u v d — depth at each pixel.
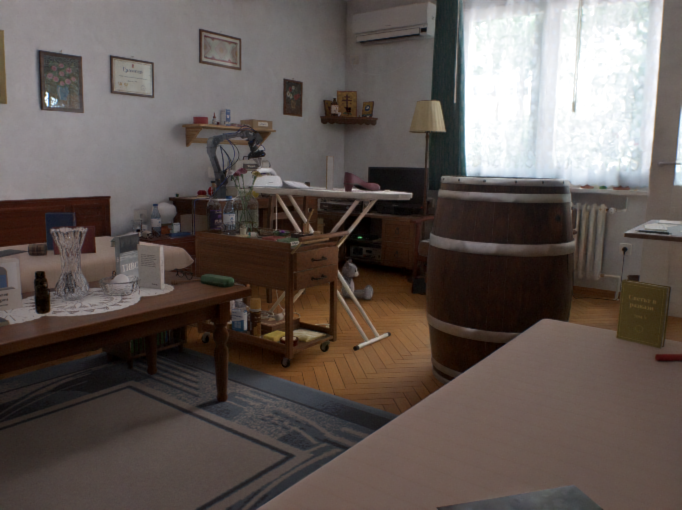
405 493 0.838
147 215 3.997
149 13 3.824
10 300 1.925
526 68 4.434
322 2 5.261
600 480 0.875
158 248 2.260
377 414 2.265
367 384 2.594
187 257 3.243
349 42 5.589
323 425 2.161
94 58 3.547
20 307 1.952
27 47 3.209
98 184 3.669
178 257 3.195
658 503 0.812
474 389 1.237
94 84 3.568
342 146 5.752
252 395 2.430
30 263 2.645
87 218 3.582
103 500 1.638
